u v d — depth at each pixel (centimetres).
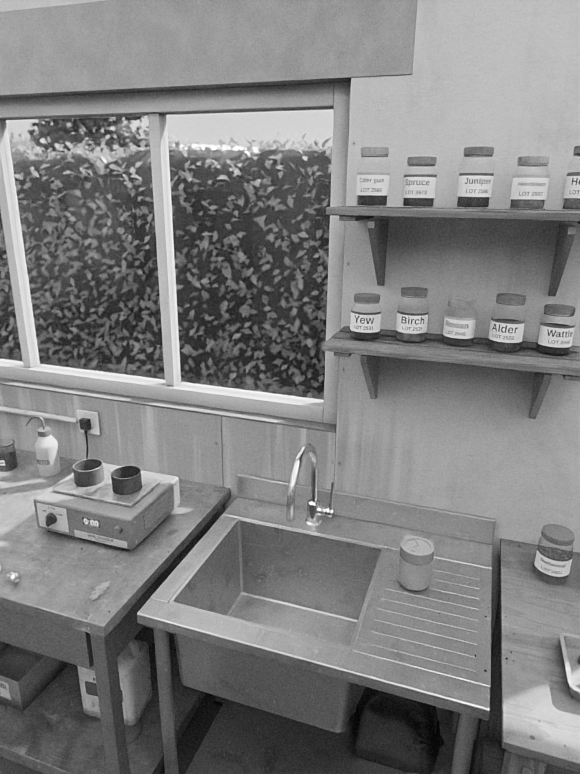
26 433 211.8
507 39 126.6
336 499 174.8
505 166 134.3
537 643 124.1
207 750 174.5
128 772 149.7
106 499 156.6
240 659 136.2
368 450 168.4
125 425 195.4
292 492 145.7
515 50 126.8
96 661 134.9
